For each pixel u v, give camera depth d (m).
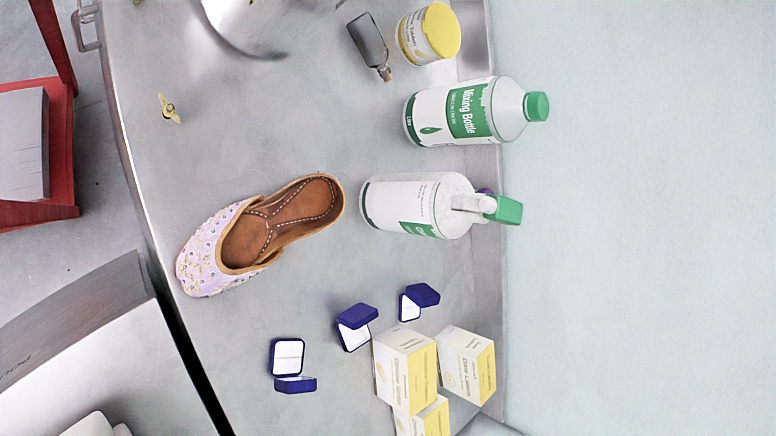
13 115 0.415
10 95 0.391
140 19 0.236
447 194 0.411
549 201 0.598
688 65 0.331
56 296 0.611
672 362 0.538
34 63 0.499
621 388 0.640
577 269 0.615
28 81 0.457
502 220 0.368
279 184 0.428
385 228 0.523
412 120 0.517
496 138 0.452
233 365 0.450
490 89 0.410
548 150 0.554
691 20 0.296
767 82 0.261
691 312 0.481
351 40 0.426
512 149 0.603
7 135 0.420
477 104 0.427
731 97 0.308
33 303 0.713
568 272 0.632
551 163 0.562
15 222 0.261
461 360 0.706
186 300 0.381
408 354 0.557
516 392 0.871
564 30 0.431
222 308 0.419
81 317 0.374
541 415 0.837
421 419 0.634
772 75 0.251
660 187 0.443
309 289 0.508
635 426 0.645
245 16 0.266
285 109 0.399
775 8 0.203
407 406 0.595
